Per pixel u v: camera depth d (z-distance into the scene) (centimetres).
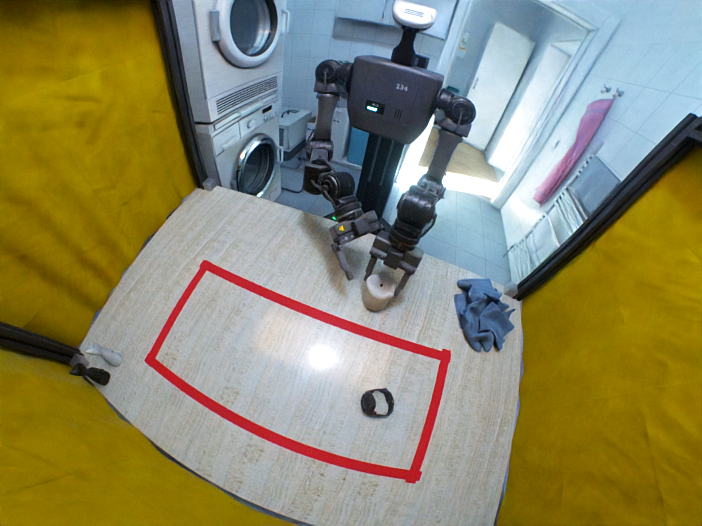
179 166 62.8
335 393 47.9
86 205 32.7
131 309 47.2
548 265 54.2
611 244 33.7
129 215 49.6
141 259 56.2
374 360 53.5
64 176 24.8
